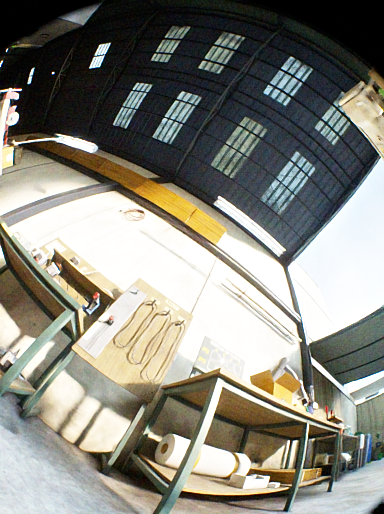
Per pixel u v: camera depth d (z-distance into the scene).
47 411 0.693
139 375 0.928
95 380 1.011
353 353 2.036
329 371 2.609
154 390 0.907
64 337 1.079
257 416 0.929
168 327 1.246
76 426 0.734
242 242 4.190
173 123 3.950
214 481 0.523
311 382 1.867
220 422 1.180
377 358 1.680
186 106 3.435
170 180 4.724
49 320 1.083
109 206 2.420
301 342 2.610
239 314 2.236
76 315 0.768
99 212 2.206
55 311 0.944
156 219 2.792
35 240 1.363
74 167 2.796
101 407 0.908
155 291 1.402
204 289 2.205
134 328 1.113
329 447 1.247
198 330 1.743
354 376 2.343
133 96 3.451
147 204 2.832
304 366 2.187
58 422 0.687
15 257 0.825
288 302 3.420
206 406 0.599
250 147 3.723
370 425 1.466
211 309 2.033
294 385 0.973
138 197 2.873
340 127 1.726
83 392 0.914
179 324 1.293
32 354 0.502
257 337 2.122
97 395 0.950
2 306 0.888
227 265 2.931
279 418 0.850
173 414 1.093
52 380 0.668
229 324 2.019
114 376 0.855
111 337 0.990
